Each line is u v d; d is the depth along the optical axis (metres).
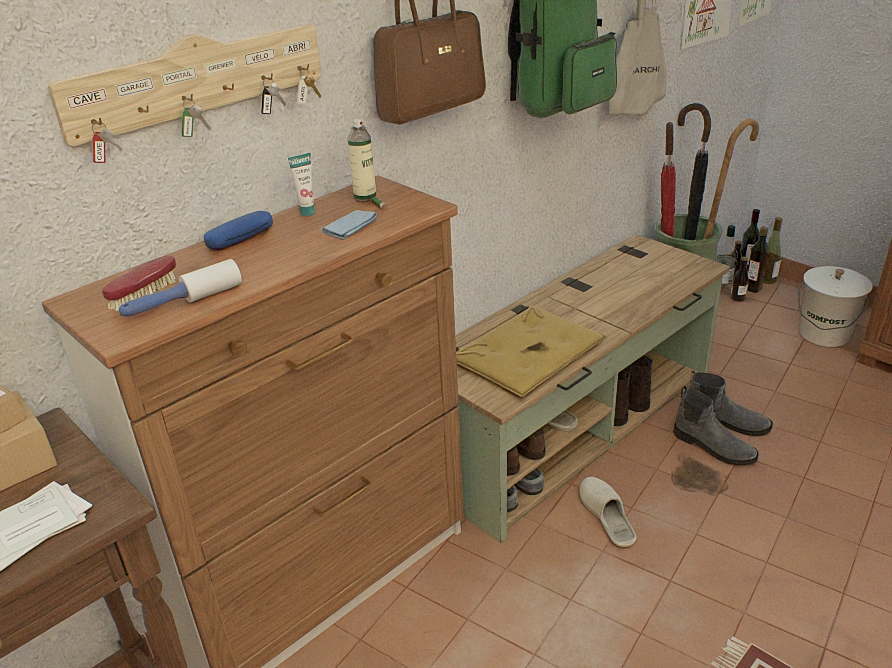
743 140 3.303
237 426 1.629
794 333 3.208
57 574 1.288
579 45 2.051
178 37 1.538
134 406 1.441
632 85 2.507
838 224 3.315
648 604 2.156
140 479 1.575
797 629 2.073
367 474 1.967
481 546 2.350
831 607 2.124
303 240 1.698
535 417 2.235
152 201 1.623
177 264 1.629
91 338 1.407
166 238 1.675
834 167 3.232
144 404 1.455
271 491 1.764
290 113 1.770
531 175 2.432
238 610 1.831
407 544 2.197
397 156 2.032
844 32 3.003
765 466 2.580
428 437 2.083
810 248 3.445
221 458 1.631
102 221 1.567
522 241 2.521
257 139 1.737
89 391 1.587
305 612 2.003
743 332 3.230
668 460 2.623
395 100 1.836
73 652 1.901
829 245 3.379
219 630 1.806
